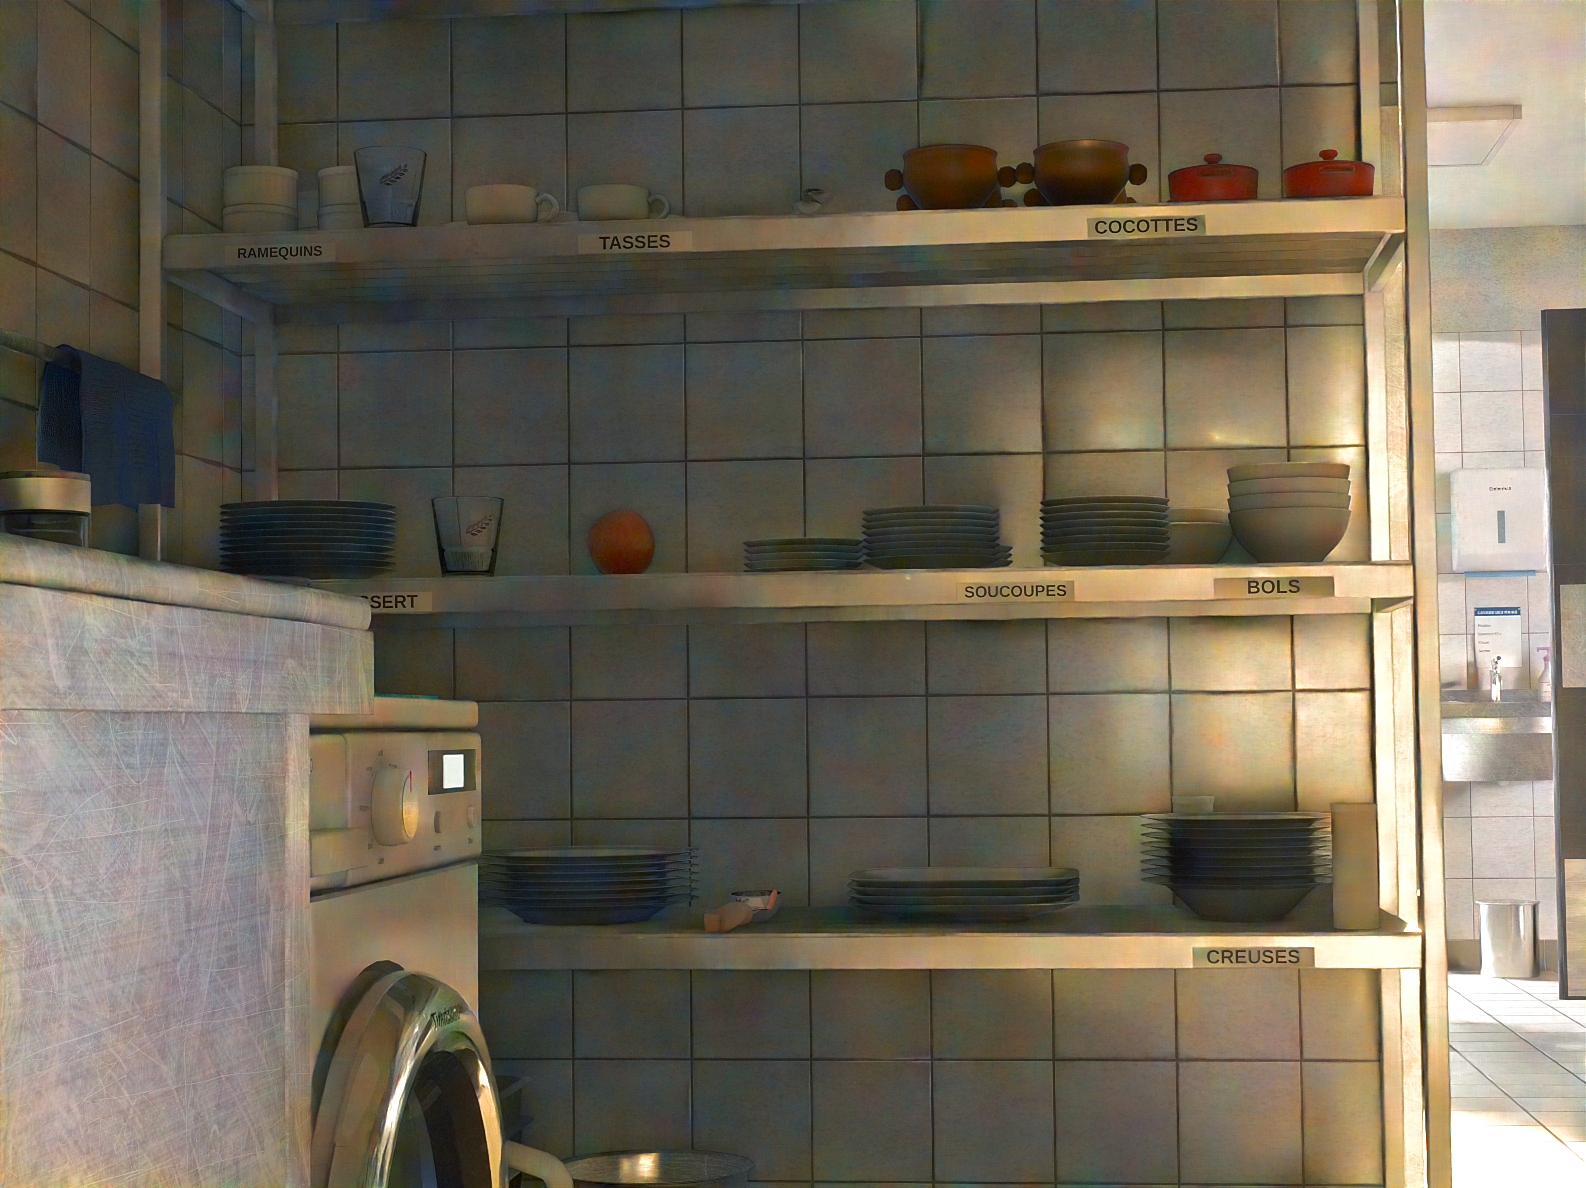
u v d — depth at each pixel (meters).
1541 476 8.690
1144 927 2.938
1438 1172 2.820
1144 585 2.890
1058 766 3.333
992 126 3.383
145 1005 1.186
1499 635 8.802
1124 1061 3.307
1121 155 3.003
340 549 3.108
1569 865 7.686
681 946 2.925
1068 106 3.374
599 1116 3.374
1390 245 3.057
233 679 1.207
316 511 3.092
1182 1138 3.293
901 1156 3.330
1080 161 2.981
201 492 3.308
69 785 1.101
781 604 2.933
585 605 2.957
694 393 3.408
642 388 3.416
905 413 3.377
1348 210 2.887
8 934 1.036
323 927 1.635
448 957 1.955
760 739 3.376
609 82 3.441
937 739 3.351
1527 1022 7.228
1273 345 3.331
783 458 3.392
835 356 3.390
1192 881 3.001
